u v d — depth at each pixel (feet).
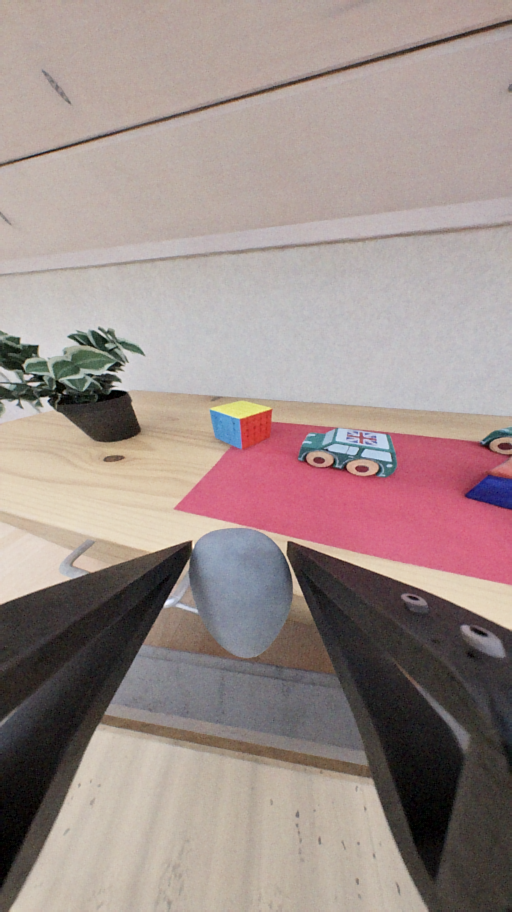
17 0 0.480
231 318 1.244
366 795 0.251
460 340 1.054
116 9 0.476
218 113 0.610
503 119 0.560
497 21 0.442
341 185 0.738
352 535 0.473
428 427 1.079
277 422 1.131
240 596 0.230
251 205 0.834
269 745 0.313
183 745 0.282
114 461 0.764
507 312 0.938
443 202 0.750
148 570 0.187
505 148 0.609
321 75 0.534
